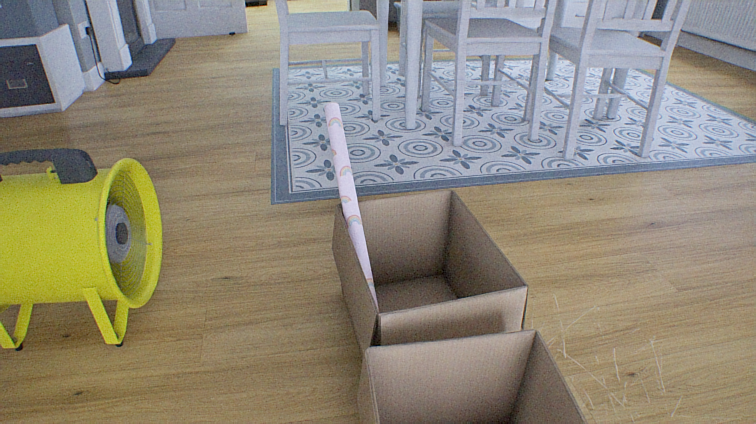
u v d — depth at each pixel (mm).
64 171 969
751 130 2298
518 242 1468
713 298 1234
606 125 2305
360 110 2439
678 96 2749
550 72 2903
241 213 1615
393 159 1955
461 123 2020
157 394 993
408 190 1739
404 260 1275
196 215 1606
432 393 844
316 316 1204
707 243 1454
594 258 1396
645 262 1376
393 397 836
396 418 873
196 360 1077
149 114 2458
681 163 1951
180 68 3233
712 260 1378
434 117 2356
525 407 845
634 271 1341
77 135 2239
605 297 1250
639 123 2341
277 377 1041
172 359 1077
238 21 4129
